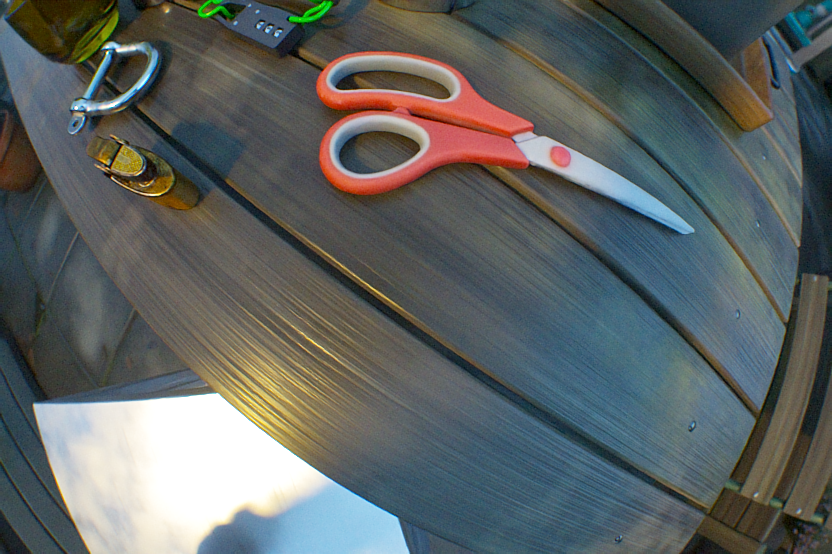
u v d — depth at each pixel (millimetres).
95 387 739
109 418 192
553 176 150
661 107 166
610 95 162
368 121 134
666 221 147
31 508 314
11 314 708
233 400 124
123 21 146
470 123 140
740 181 167
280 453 207
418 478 126
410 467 127
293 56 149
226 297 130
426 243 140
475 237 143
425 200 143
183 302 127
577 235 152
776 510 302
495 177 156
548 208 150
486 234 143
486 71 156
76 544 362
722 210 160
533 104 155
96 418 190
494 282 141
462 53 156
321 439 125
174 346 124
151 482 189
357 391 130
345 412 128
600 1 170
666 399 140
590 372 139
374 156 144
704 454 138
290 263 134
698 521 131
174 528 183
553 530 126
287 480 204
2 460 322
